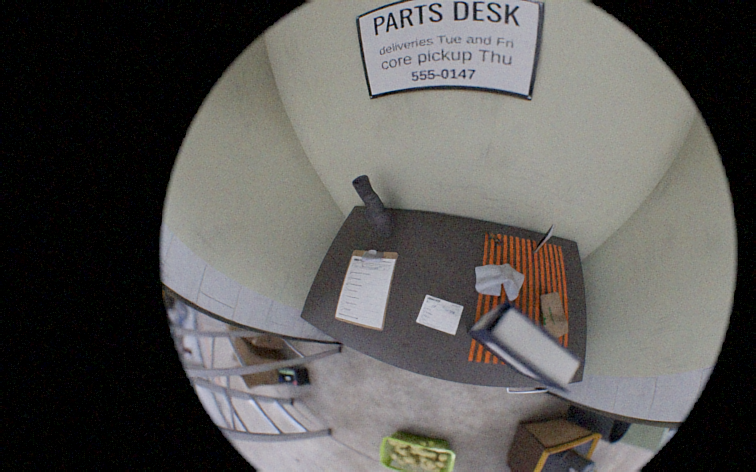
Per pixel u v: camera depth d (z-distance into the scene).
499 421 0.771
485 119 0.364
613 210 0.456
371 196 0.509
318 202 0.714
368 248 0.673
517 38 0.116
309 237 0.701
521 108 0.303
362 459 0.480
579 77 0.148
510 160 0.466
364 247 0.677
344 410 0.764
